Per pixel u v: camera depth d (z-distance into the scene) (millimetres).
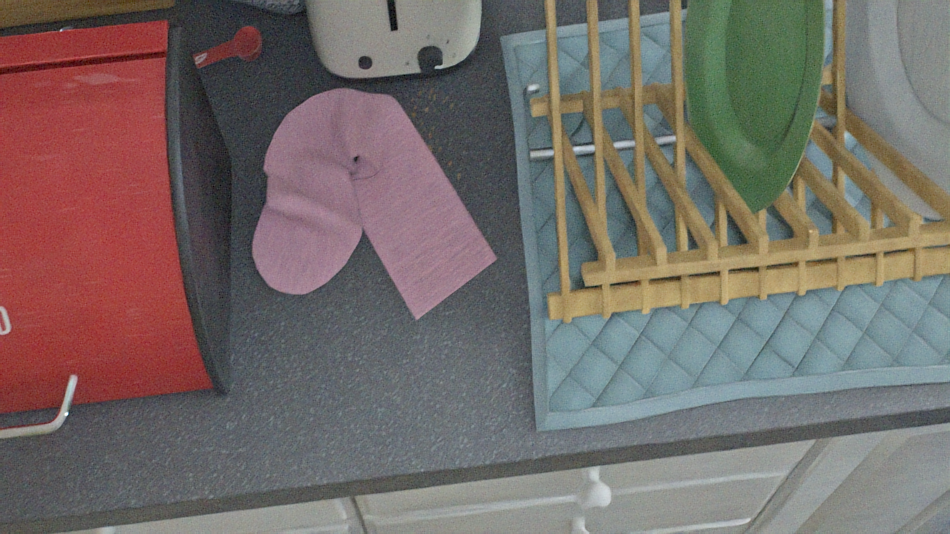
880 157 768
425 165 916
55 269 747
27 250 743
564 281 838
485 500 970
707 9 799
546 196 900
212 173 836
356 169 896
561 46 961
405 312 866
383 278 878
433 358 850
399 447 822
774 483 1038
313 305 869
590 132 926
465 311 866
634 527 1120
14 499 808
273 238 891
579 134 925
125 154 741
